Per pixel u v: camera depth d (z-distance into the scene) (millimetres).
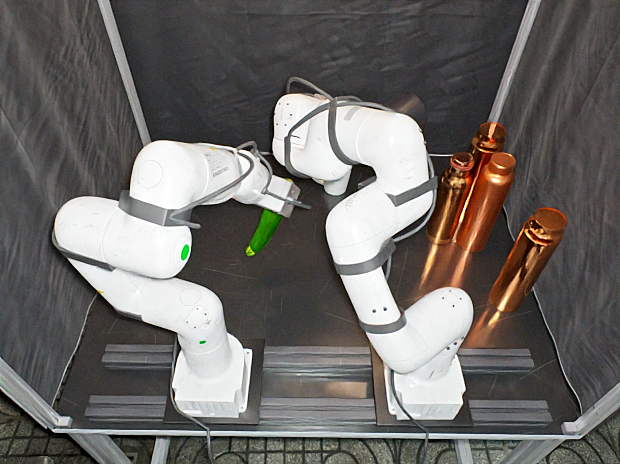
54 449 1722
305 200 1334
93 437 1001
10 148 794
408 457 1703
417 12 1143
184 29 1180
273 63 1244
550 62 1054
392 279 1153
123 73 1247
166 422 880
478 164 1128
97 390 969
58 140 951
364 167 1427
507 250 1213
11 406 1826
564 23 999
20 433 1759
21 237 836
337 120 694
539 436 915
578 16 951
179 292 728
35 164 878
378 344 683
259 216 1293
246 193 768
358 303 669
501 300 1070
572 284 964
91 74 1093
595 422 862
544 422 893
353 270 640
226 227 1266
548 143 1059
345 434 920
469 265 1181
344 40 1201
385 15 1155
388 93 1311
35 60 878
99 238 556
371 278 636
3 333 791
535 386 974
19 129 831
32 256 870
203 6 1140
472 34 1179
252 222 1278
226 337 814
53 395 952
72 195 1019
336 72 1269
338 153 704
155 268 553
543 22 1096
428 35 1188
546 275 1070
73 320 1020
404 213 658
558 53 1022
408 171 640
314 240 1236
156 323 740
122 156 1274
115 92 1236
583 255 927
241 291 1130
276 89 1300
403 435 920
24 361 852
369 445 1730
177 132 1417
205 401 831
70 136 1009
